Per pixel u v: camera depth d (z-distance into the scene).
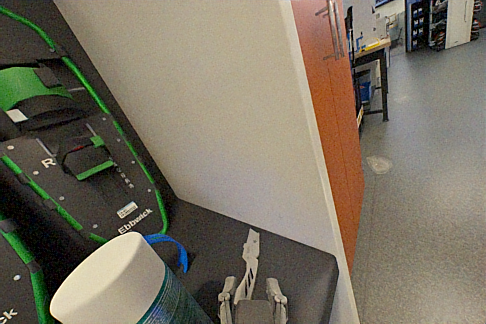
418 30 6.058
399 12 9.697
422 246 0.771
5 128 0.346
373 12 3.433
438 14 4.404
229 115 0.227
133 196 0.415
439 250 0.735
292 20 0.144
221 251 0.315
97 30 0.339
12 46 0.338
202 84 0.229
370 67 2.985
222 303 0.151
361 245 0.872
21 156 0.320
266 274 0.246
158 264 0.138
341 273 0.251
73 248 0.413
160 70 0.274
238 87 0.195
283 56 0.148
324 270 0.223
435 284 0.648
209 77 0.215
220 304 0.155
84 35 0.392
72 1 0.342
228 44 0.175
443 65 3.168
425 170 1.148
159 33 0.231
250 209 0.323
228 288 0.172
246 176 0.276
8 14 0.332
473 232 0.747
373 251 0.827
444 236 0.774
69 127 0.374
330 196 0.211
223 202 0.385
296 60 0.148
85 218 0.352
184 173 0.445
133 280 0.113
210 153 0.309
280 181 0.231
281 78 0.158
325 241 0.237
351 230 0.761
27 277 0.290
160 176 0.572
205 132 0.284
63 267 0.399
